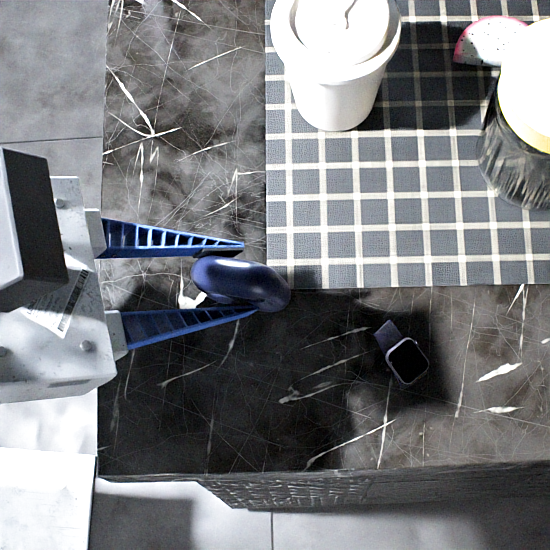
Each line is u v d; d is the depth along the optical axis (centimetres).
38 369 54.7
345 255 81.6
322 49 72.7
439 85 85.2
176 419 78.8
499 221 81.7
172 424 78.7
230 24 87.9
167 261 82.3
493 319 79.7
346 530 163.2
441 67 85.7
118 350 59.4
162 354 80.3
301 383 79.1
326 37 73.0
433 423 77.7
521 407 77.7
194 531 164.4
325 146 84.2
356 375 79.0
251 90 86.1
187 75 86.8
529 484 134.4
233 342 80.2
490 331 79.4
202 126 85.4
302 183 83.4
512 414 77.6
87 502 165.2
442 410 78.0
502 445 77.0
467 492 142.6
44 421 170.5
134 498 166.3
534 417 77.4
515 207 81.9
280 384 79.2
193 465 77.8
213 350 80.1
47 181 49.4
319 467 77.3
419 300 80.4
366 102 80.1
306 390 78.9
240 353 80.0
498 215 81.8
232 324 80.6
